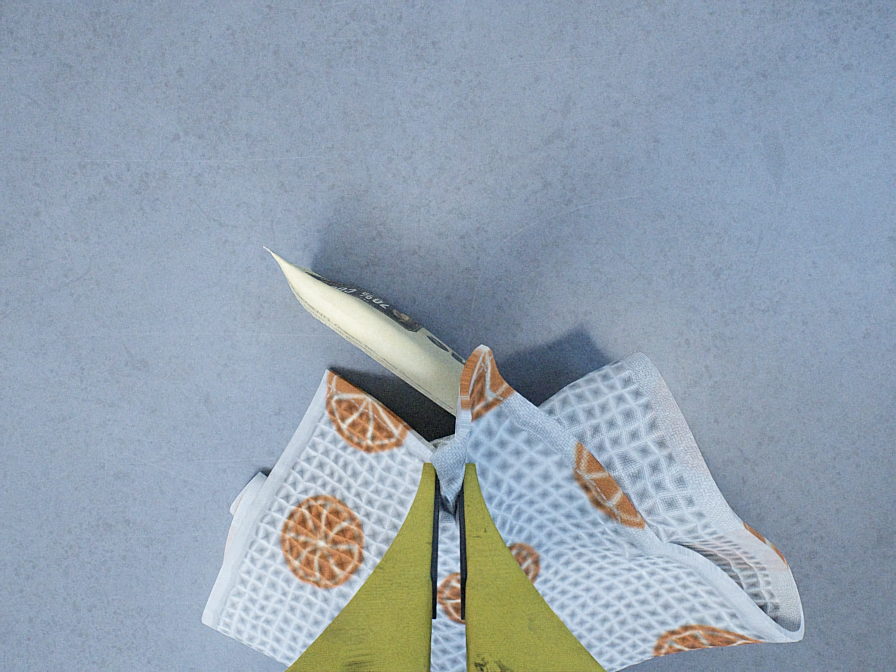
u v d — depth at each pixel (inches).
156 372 10.25
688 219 9.29
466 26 9.47
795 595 8.21
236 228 9.99
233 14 9.82
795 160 9.10
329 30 9.68
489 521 5.64
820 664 9.43
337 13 9.66
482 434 6.94
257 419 10.12
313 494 9.51
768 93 9.09
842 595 9.34
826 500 9.30
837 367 9.19
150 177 10.09
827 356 9.19
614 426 7.07
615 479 7.00
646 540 6.97
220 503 10.25
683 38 9.17
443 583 7.31
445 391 7.40
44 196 10.29
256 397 10.10
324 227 9.85
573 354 9.56
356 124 9.72
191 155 10.01
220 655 10.39
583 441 7.09
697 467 6.73
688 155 9.24
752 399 9.33
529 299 9.58
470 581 4.94
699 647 8.48
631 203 9.36
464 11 9.46
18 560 10.66
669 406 6.99
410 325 8.25
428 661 4.34
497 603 4.70
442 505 6.24
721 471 9.43
